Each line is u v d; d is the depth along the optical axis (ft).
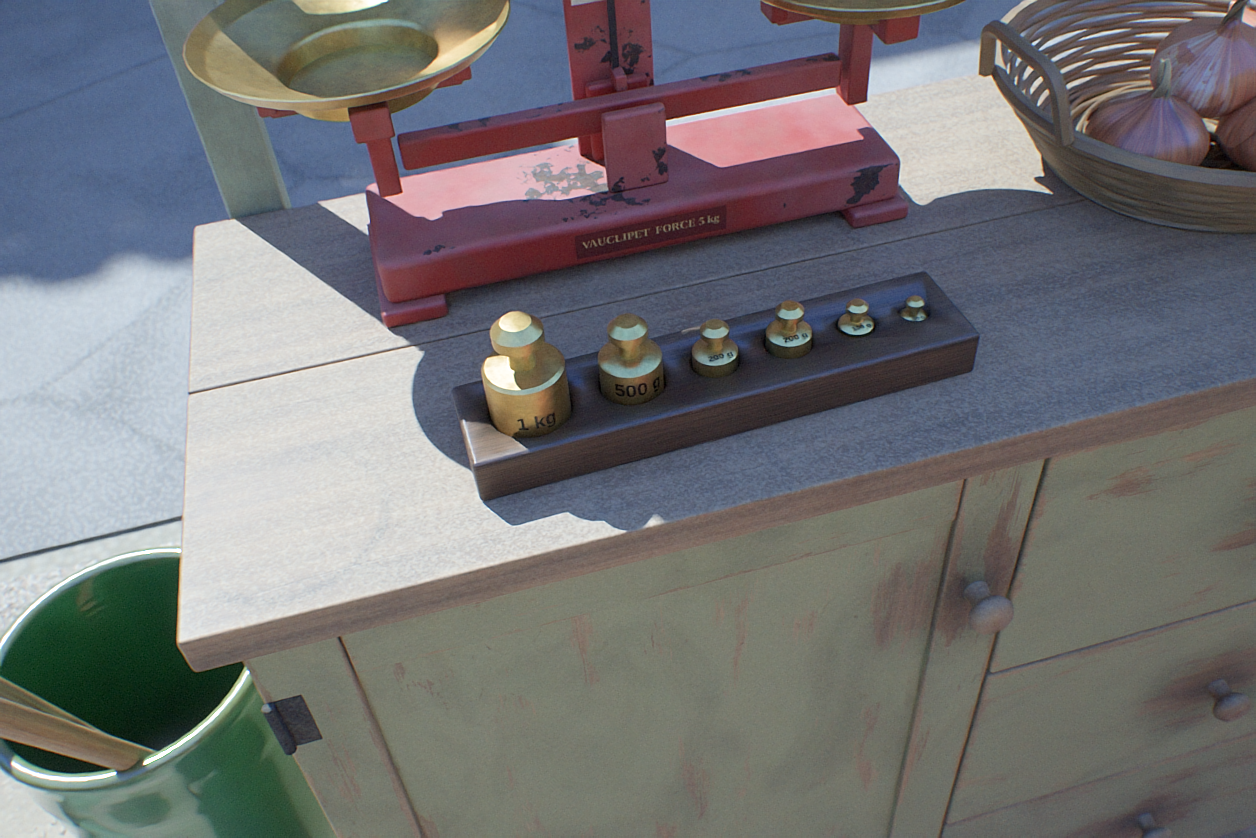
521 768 2.605
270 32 2.350
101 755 2.897
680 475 2.128
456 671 2.287
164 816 3.246
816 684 2.701
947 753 3.101
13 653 3.448
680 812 2.961
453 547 2.035
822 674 2.677
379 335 2.501
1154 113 2.546
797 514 2.129
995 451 2.159
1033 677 2.931
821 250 2.624
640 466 2.153
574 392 2.164
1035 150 2.879
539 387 2.019
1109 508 2.483
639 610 2.312
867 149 2.629
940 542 2.434
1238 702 3.172
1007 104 3.057
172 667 4.018
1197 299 2.405
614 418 2.104
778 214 2.609
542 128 2.474
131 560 3.652
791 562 2.339
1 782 5.051
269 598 1.978
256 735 3.372
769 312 2.304
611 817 2.880
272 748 3.479
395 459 2.211
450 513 2.096
